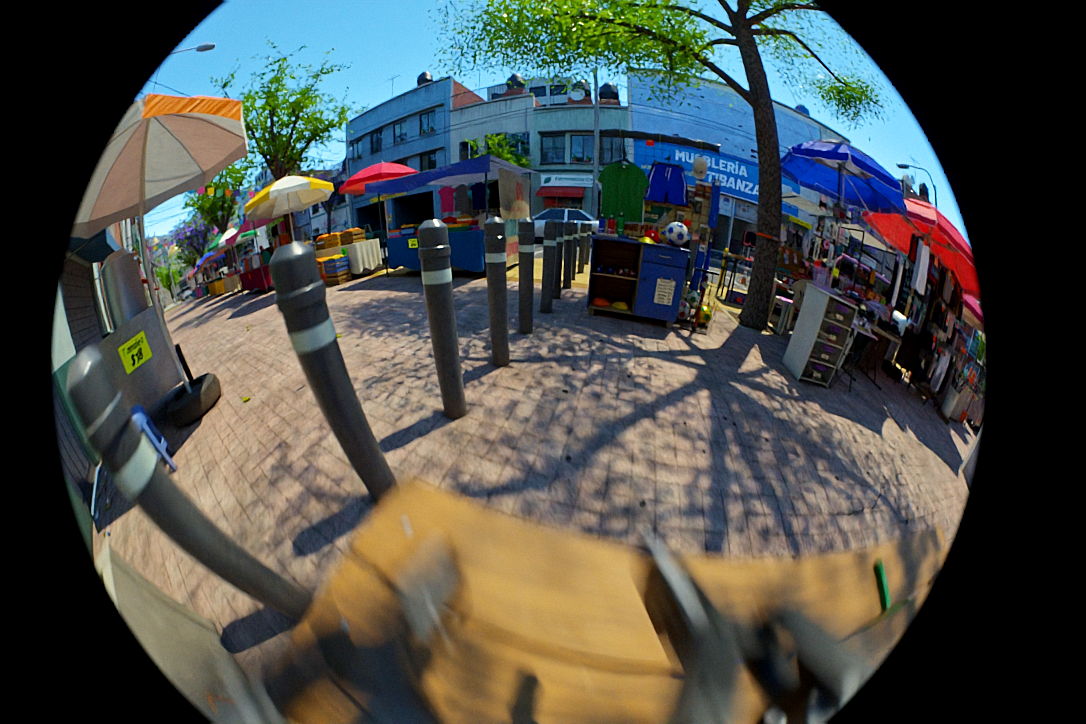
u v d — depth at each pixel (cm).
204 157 81.6
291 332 48.8
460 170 312.7
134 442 11.9
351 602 14.4
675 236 197.8
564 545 20.5
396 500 24.0
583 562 19.0
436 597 6.1
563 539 21.0
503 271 147.5
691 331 235.4
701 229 240.6
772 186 174.4
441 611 6.2
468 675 10.8
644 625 13.4
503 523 22.6
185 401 100.1
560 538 21.2
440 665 11.3
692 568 16.8
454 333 114.0
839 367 166.5
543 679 10.7
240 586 27.5
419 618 5.1
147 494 12.1
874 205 96.4
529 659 12.1
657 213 259.5
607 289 288.1
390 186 356.5
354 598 14.7
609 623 14.1
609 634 13.3
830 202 100.7
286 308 45.1
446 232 94.5
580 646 12.8
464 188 507.9
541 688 10.1
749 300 260.9
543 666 11.6
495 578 18.0
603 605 15.5
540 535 21.5
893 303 91.9
